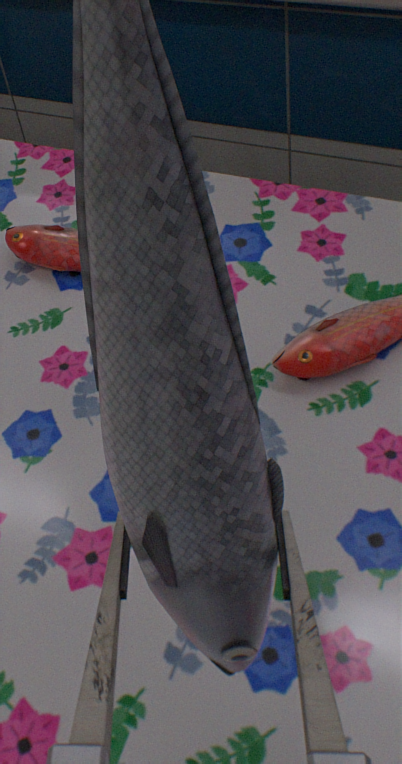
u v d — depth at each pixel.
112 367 0.239
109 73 0.198
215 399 0.238
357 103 0.760
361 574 0.451
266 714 0.415
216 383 0.236
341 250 0.600
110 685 0.246
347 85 0.751
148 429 0.243
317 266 0.594
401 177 0.800
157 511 0.258
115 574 0.277
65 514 0.503
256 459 0.254
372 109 0.758
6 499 0.516
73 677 0.442
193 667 0.435
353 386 0.526
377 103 0.751
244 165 0.871
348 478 0.487
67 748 0.227
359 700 0.412
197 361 0.232
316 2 0.677
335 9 0.705
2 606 0.473
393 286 0.571
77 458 0.527
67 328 0.597
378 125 0.767
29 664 0.450
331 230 0.614
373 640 0.428
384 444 0.497
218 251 0.224
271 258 0.606
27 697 0.439
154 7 0.778
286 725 0.410
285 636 0.437
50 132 0.957
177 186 0.211
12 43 0.882
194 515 0.255
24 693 0.441
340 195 0.635
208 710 0.420
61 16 0.830
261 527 0.266
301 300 0.577
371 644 0.427
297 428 0.514
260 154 0.851
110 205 0.213
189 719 0.419
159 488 0.253
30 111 0.946
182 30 0.783
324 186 0.846
